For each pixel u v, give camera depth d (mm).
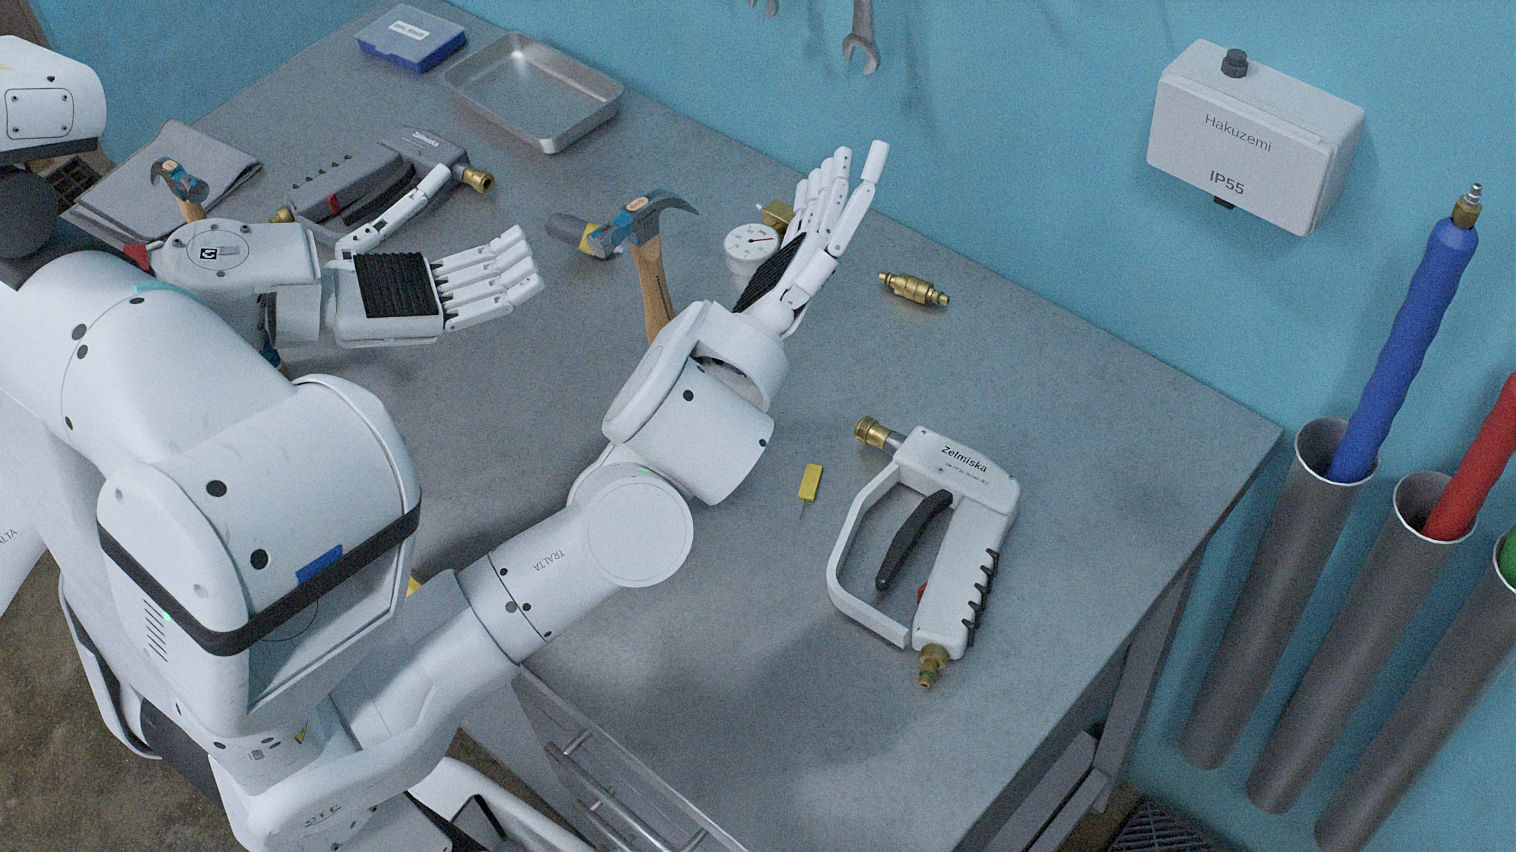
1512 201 901
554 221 1419
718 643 1132
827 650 1119
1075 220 1263
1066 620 1115
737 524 1209
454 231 1502
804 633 1131
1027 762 1043
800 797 1037
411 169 1546
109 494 582
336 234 1477
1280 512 1171
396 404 1340
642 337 1367
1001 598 1135
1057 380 1283
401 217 1064
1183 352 1275
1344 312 1093
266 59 3344
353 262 1014
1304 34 943
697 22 1476
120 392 600
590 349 1363
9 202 615
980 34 1188
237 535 578
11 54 632
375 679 855
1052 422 1251
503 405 1326
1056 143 1213
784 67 1423
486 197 1535
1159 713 1753
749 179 1511
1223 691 1410
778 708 1088
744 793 1043
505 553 882
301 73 1751
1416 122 921
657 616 1155
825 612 1142
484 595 867
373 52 1753
